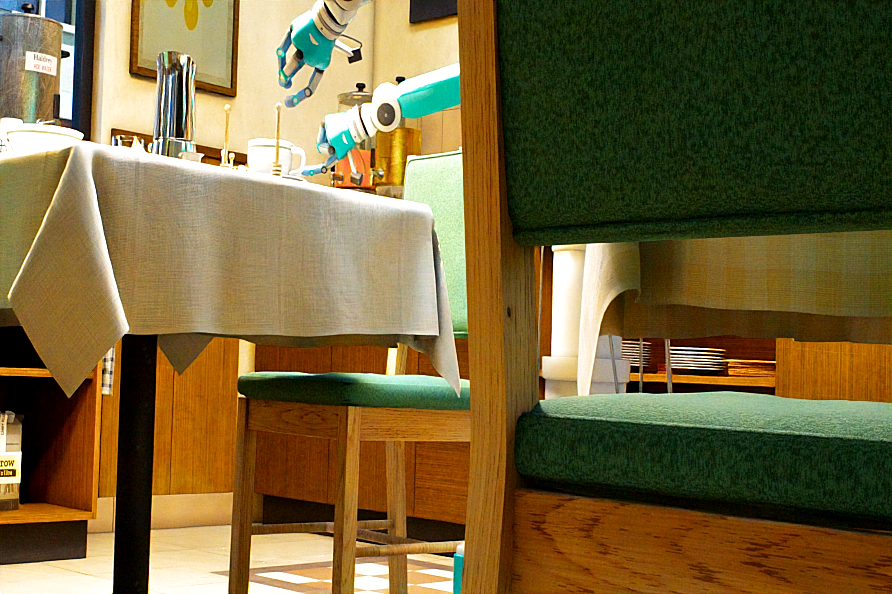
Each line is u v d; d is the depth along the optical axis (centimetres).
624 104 83.5
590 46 85.0
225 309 231.0
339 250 249.1
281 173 245.9
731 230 79.4
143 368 263.2
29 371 414.1
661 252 141.2
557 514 88.7
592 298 140.0
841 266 124.8
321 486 513.6
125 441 262.5
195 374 528.7
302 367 524.3
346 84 591.0
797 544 75.8
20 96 431.0
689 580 81.0
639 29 82.5
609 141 84.5
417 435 293.8
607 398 91.1
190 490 526.6
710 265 135.2
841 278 124.8
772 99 75.9
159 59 251.1
